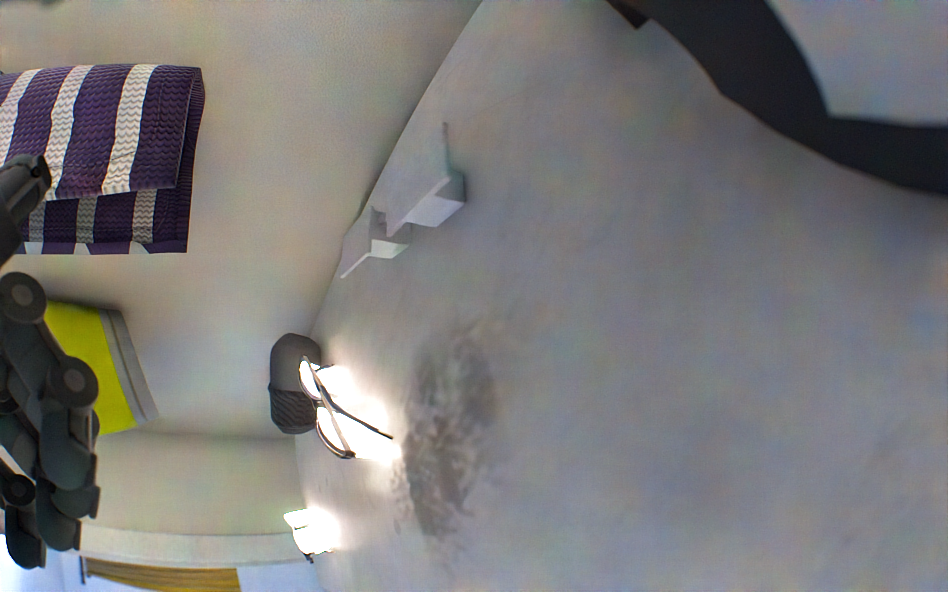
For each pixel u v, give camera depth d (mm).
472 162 138
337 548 245
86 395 56
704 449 55
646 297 72
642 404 69
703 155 62
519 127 115
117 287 240
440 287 146
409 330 165
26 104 61
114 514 377
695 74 62
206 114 167
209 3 115
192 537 450
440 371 138
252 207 237
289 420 280
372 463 188
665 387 65
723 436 53
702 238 62
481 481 109
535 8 113
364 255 162
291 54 160
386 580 162
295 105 187
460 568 111
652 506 61
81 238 127
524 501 92
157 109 109
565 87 98
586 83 91
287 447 706
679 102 66
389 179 216
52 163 78
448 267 143
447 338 137
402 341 170
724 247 58
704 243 62
